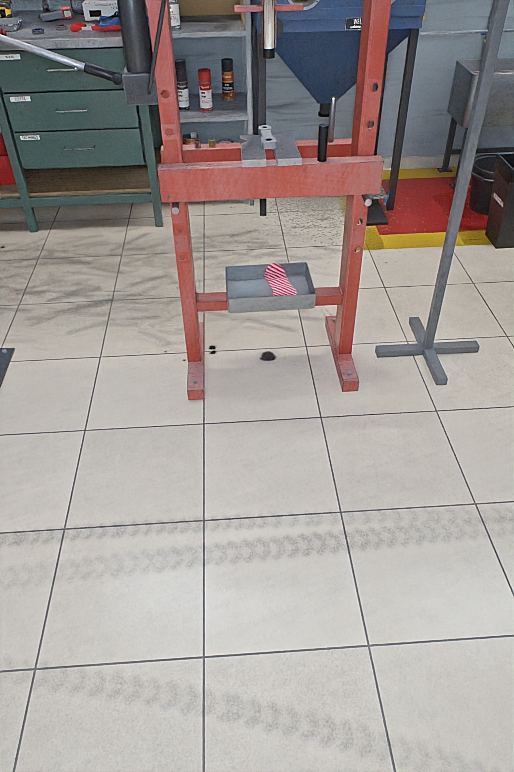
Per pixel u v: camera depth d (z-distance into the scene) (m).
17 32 2.707
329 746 1.335
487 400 2.169
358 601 1.594
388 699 1.407
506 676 1.443
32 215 3.141
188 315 2.143
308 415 2.125
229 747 1.337
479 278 2.792
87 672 1.465
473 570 1.657
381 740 1.343
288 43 2.797
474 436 2.037
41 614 1.579
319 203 3.417
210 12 3.123
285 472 1.930
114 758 1.324
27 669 1.474
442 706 1.394
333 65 2.936
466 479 1.898
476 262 2.901
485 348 2.397
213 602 1.597
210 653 1.495
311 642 1.512
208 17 3.100
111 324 2.560
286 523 1.783
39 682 1.449
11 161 2.955
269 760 1.316
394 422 2.093
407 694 1.415
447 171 3.722
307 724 1.370
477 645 1.500
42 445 2.036
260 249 3.029
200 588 1.628
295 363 2.344
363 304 2.645
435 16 3.248
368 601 1.593
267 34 1.610
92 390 2.243
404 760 1.313
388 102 3.520
